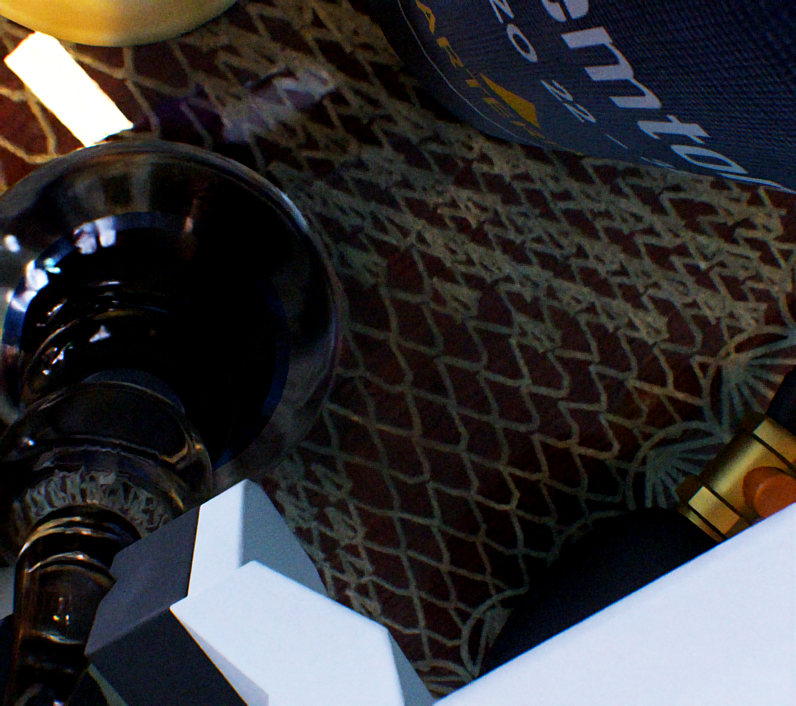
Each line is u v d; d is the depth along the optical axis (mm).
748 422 207
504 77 121
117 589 68
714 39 64
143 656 62
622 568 196
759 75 63
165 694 64
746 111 71
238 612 54
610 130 106
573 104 107
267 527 73
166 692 64
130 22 160
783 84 62
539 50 99
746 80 65
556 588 205
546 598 206
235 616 54
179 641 62
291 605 52
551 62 99
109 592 68
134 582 67
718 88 70
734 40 62
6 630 73
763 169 84
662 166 116
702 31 64
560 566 210
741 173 92
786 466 200
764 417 203
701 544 198
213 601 58
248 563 60
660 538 198
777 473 196
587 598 197
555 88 106
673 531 200
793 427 206
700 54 68
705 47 66
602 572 198
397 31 160
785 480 196
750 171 88
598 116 104
